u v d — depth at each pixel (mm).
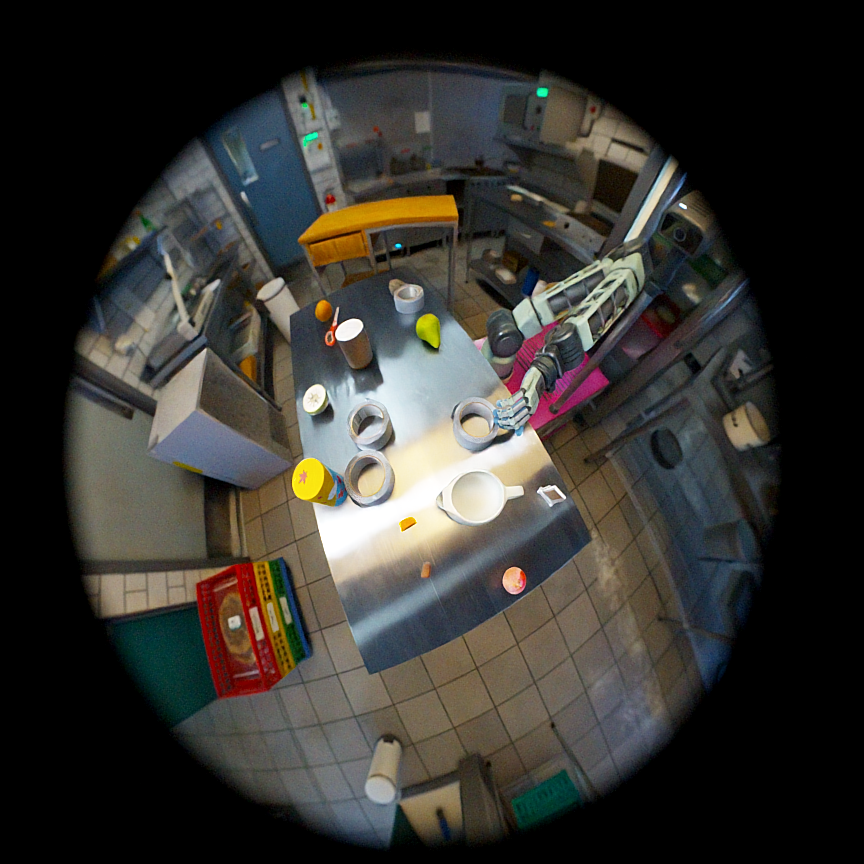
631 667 792
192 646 610
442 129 1522
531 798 453
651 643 818
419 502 438
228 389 952
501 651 968
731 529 612
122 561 432
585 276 423
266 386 1786
